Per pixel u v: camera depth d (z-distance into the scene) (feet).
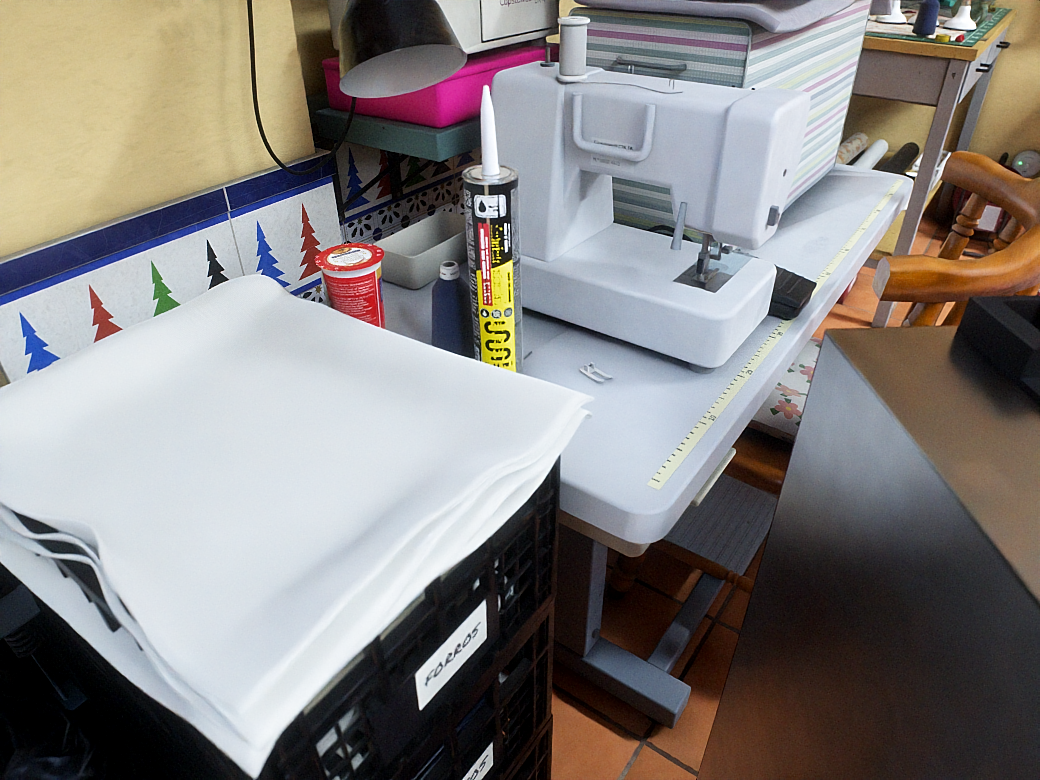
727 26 2.536
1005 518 1.152
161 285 2.515
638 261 2.574
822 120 3.720
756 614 2.202
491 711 2.057
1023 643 1.045
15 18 1.900
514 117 2.410
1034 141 9.262
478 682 1.879
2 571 2.934
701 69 2.667
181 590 1.382
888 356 1.573
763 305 2.536
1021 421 1.370
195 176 2.515
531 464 1.607
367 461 1.730
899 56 6.288
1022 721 1.047
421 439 1.785
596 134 2.285
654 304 2.343
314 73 3.297
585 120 2.284
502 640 1.971
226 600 1.361
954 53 5.981
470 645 1.802
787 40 2.839
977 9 6.852
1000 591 1.096
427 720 1.775
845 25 3.494
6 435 1.721
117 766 1.552
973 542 1.160
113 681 1.878
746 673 2.308
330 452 1.758
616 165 2.296
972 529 1.162
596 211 2.720
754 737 2.245
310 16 3.173
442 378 1.868
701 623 4.512
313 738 1.323
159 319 2.088
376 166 3.778
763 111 1.936
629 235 2.776
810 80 3.312
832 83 3.641
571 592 3.790
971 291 2.560
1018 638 1.056
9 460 1.659
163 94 2.319
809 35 3.076
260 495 1.630
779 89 2.121
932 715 1.283
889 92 6.478
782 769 2.015
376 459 1.736
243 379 2.033
